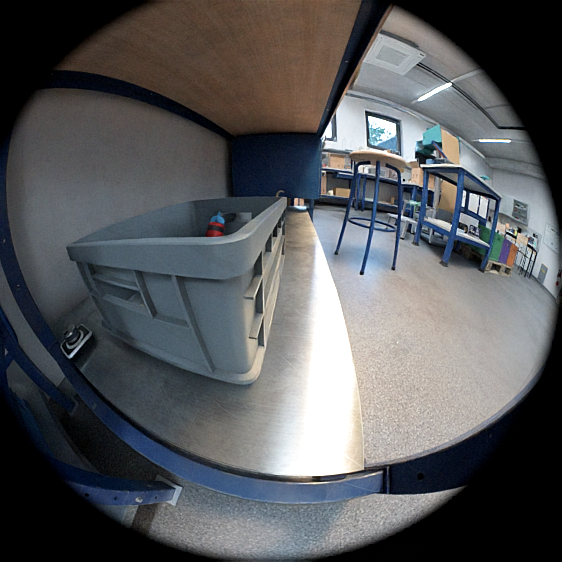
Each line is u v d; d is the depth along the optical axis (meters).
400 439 0.154
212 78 0.307
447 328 0.391
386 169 3.332
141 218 0.289
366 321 0.507
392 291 0.651
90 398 0.103
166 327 0.145
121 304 0.142
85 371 0.125
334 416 0.126
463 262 0.966
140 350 0.192
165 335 0.154
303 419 0.128
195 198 0.857
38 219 0.124
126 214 0.436
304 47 0.163
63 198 0.188
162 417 0.115
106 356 0.164
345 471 0.066
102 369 0.142
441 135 0.794
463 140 1.740
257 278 0.145
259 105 0.568
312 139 0.948
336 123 3.151
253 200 0.440
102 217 0.340
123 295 0.257
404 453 0.118
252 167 1.117
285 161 1.061
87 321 0.216
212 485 0.063
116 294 0.239
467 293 0.546
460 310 0.450
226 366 0.157
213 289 0.109
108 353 0.170
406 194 3.478
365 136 3.050
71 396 0.152
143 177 0.471
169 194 0.642
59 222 0.193
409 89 1.350
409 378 0.286
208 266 0.092
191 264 0.093
